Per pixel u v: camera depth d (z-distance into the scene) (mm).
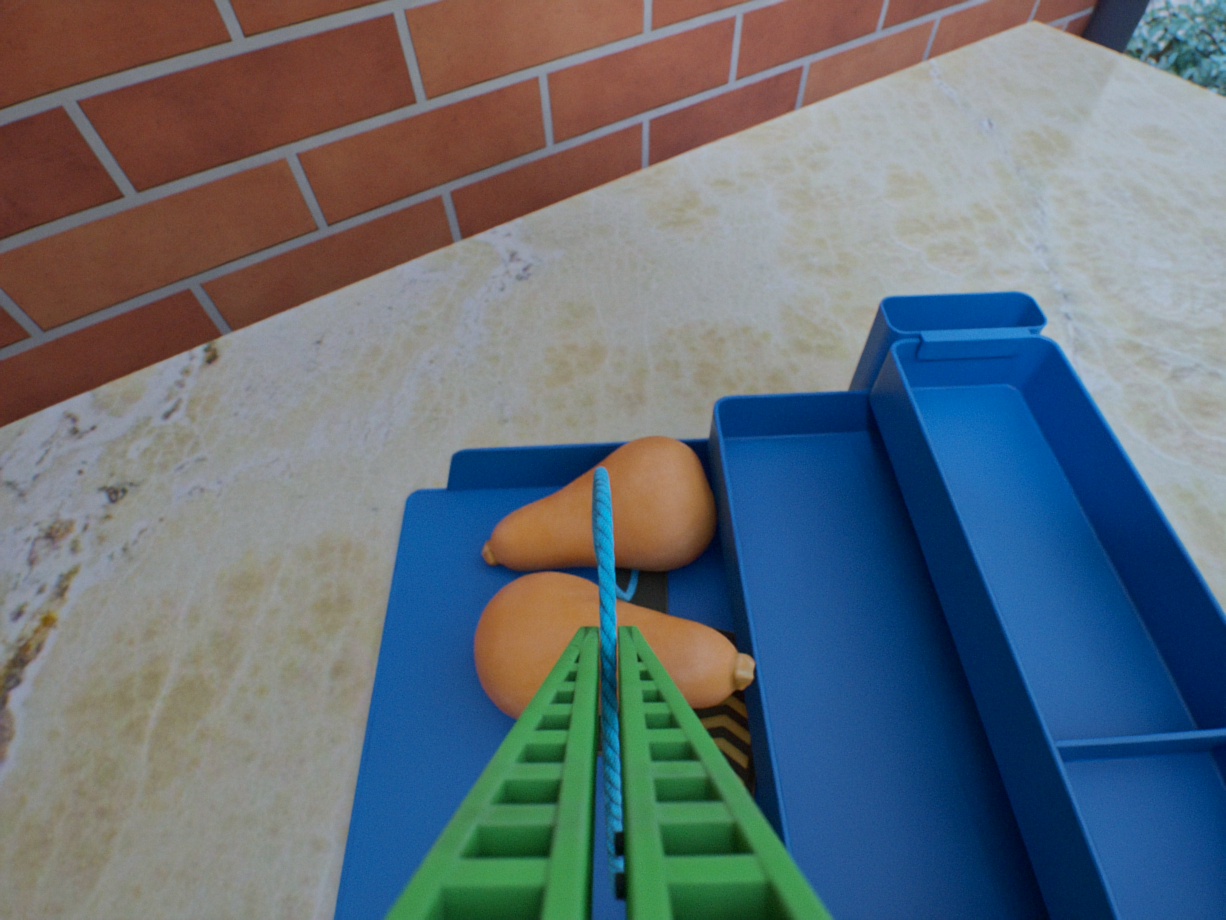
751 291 481
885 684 265
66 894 263
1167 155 582
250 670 320
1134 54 2063
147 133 429
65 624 336
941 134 610
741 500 319
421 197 576
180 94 425
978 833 232
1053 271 488
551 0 521
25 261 438
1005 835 232
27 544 365
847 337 450
